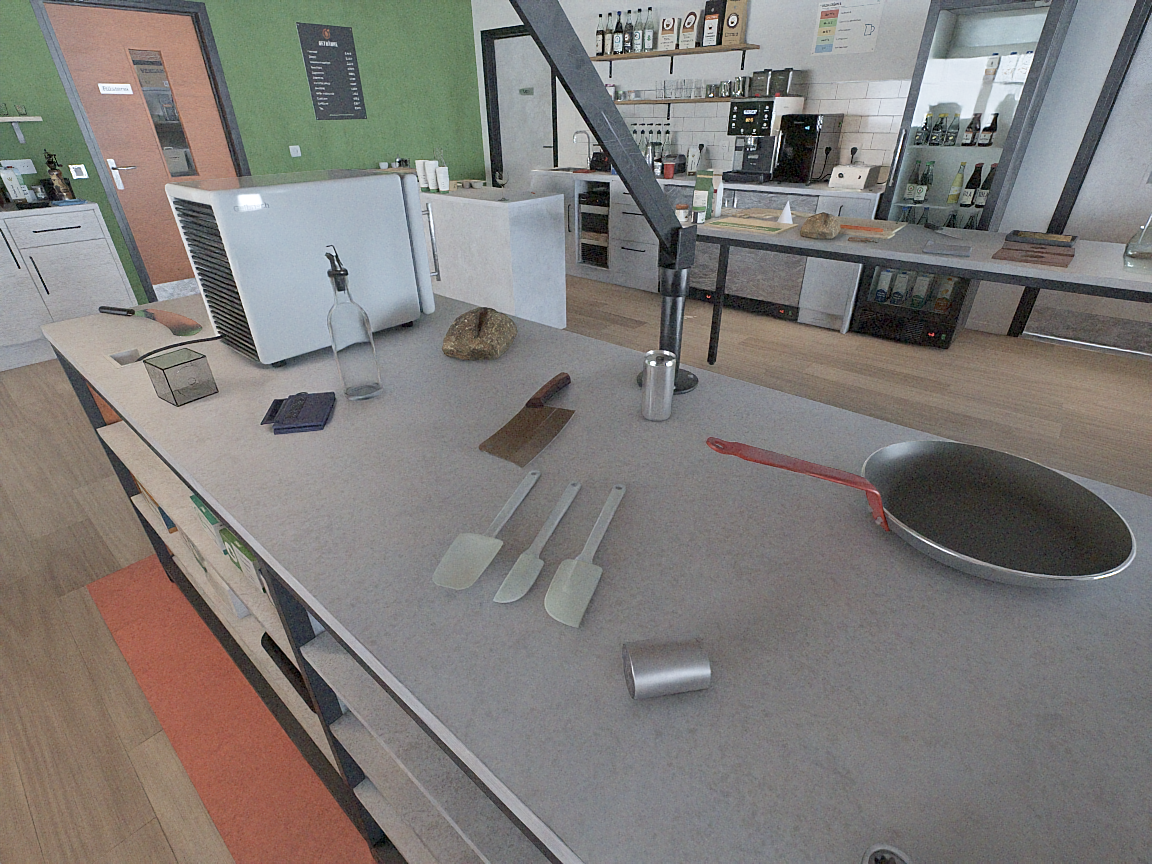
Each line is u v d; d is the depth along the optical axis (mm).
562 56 647
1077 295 3584
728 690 515
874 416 2843
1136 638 558
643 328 4039
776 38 4035
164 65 4137
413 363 1200
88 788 1315
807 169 3732
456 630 579
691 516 736
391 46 5205
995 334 3835
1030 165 3415
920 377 3244
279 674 1161
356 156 5281
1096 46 3061
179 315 1502
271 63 4538
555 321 3976
